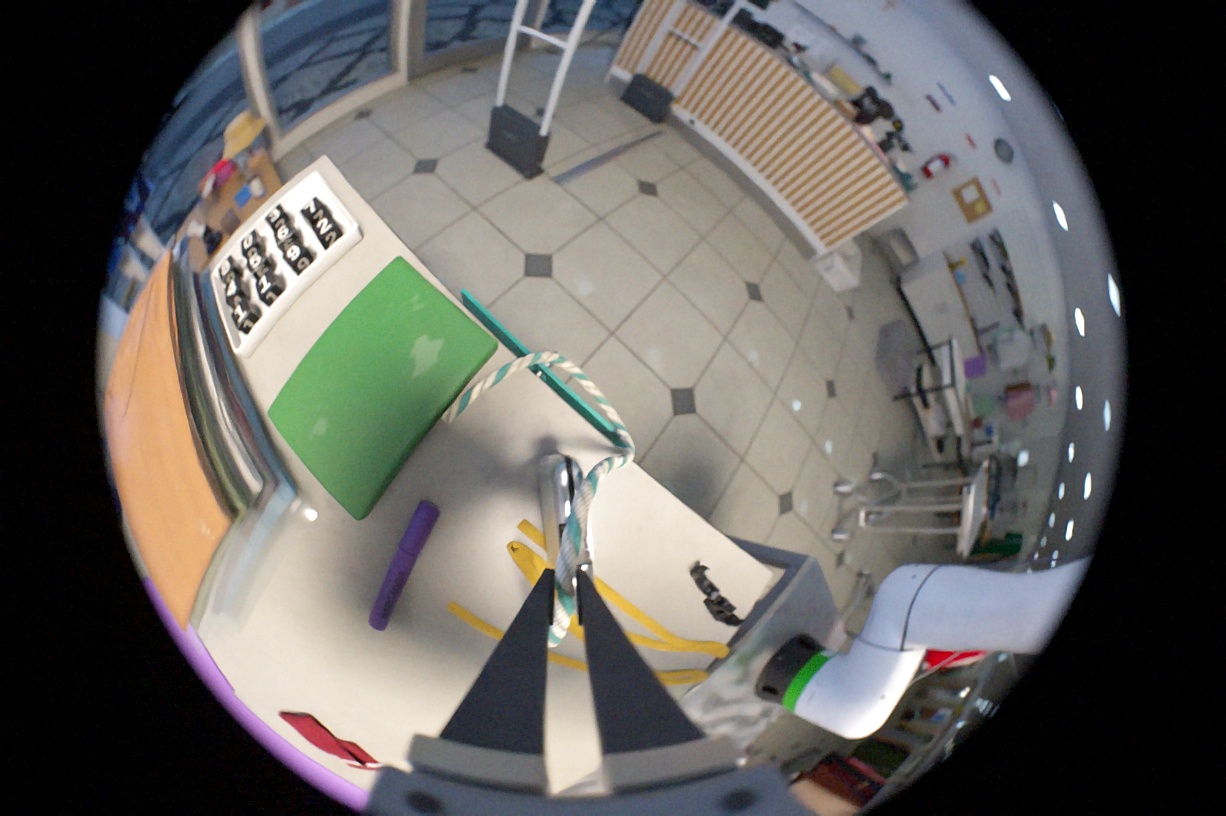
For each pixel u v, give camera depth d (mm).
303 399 169
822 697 215
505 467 236
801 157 1419
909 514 1925
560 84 832
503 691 51
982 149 959
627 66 1528
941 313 2326
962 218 1693
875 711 129
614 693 56
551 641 128
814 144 1304
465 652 179
